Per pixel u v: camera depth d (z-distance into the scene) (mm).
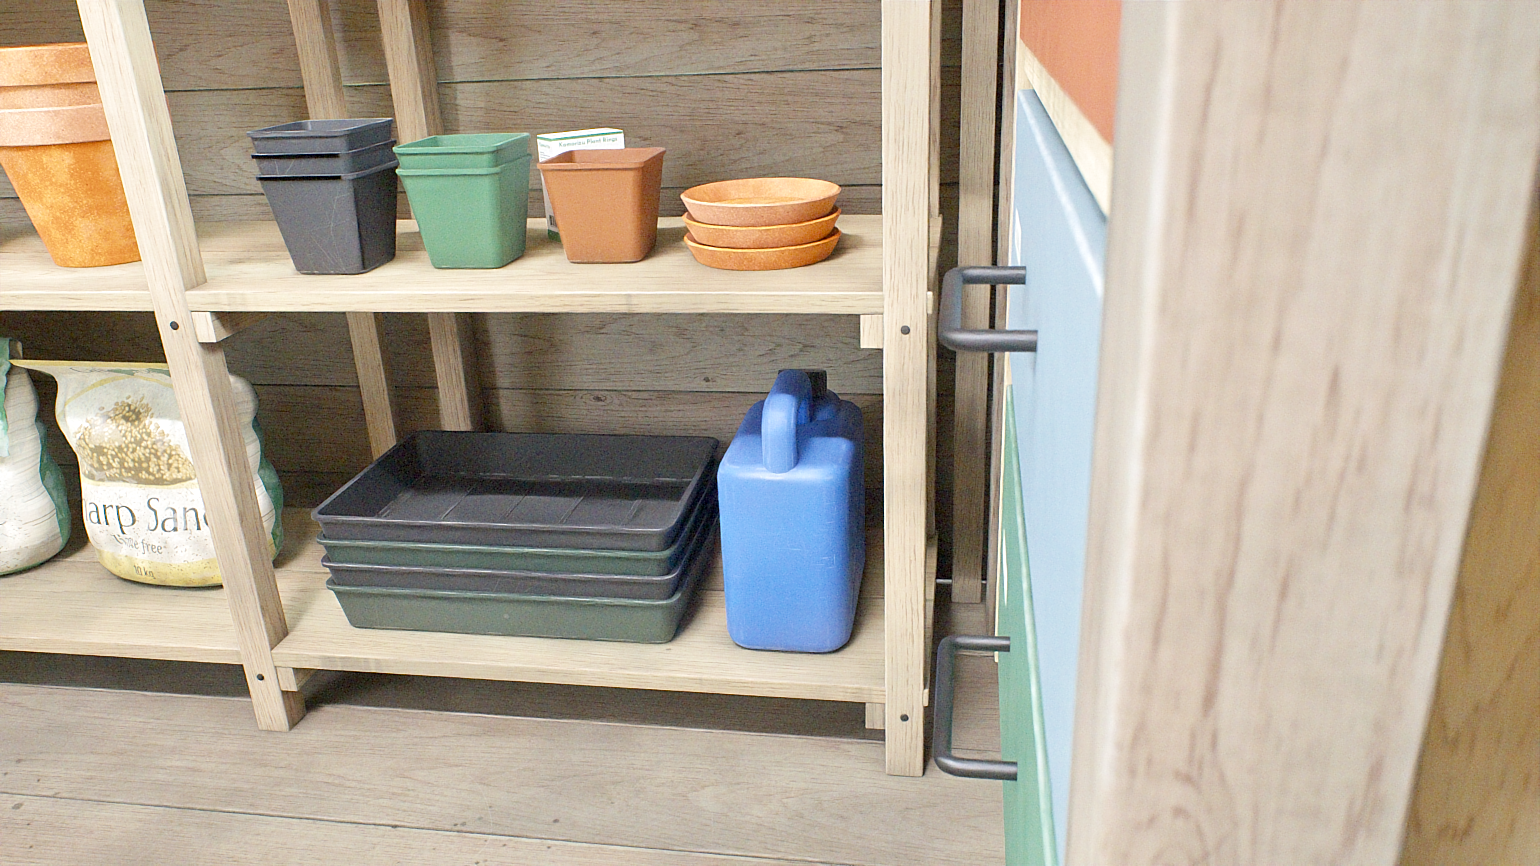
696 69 1184
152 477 1176
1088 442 281
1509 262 182
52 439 1497
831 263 967
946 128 1166
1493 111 175
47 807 1046
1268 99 179
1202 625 215
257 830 1004
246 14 1241
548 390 1353
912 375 891
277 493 1251
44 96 1002
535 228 1171
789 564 1017
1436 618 207
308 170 958
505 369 1350
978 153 1128
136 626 1158
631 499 1210
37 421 1255
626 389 1334
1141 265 196
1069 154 470
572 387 1345
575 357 1330
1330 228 185
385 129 1007
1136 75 206
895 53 804
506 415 1373
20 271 1075
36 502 1251
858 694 1011
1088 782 256
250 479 1065
